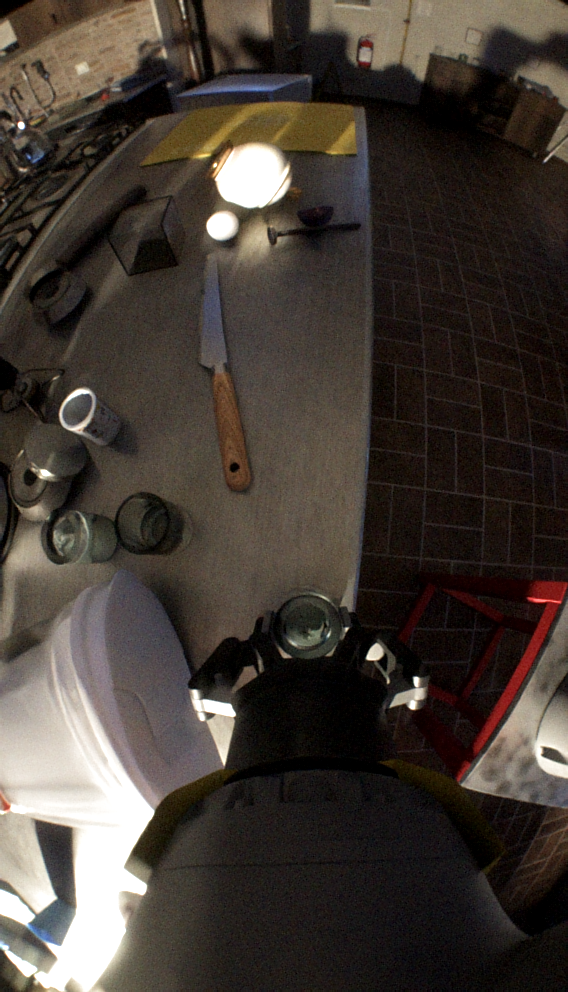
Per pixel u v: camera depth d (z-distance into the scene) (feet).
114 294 1.187
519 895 2.825
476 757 1.307
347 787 0.228
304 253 1.199
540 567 3.936
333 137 1.396
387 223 4.872
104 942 0.641
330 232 1.223
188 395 1.100
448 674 3.761
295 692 0.414
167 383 1.109
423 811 0.208
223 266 1.193
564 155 5.615
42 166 1.479
